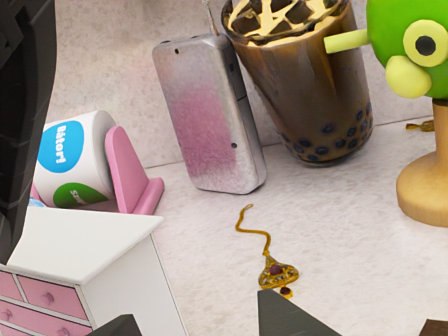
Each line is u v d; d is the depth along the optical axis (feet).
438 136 1.096
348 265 1.021
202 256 1.198
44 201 1.400
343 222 1.172
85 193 1.380
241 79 1.347
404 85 1.005
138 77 1.711
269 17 1.269
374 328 0.842
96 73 1.730
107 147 1.373
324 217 1.215
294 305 0.186
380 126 1.627
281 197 1.364
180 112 1.441
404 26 0.973
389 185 1.270
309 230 1.180
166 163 1.802
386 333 0.823
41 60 0.382
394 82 1.016
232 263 1.139
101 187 1.365
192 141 1.459
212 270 1.134
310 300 0.955
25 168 0.441
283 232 1.202
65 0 1.659
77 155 1.340
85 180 1.354
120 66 1.708
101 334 0.201
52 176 1.358
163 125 1.755
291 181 1.435
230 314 0.979
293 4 1.273
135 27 1.654
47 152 1.358
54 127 1.396
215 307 1.010
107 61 1.709
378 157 1.429
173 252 1.248
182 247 1.259
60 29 1.696
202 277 1.119
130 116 1.763
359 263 1.017
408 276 0.938
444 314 0.822
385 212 1.162
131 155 1.481
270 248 1.155
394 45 1.006
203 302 1.035
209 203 1.442
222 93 1.324
